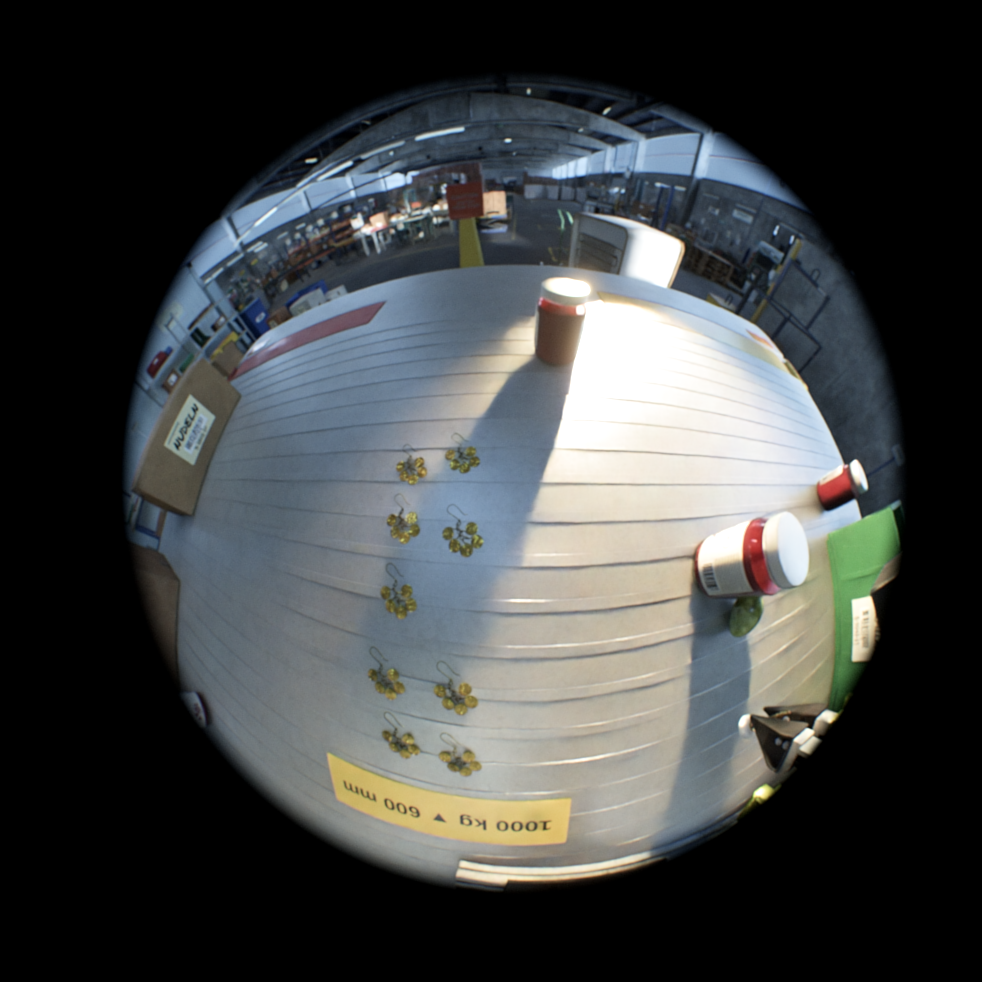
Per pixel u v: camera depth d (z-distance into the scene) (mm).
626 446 280
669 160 4215
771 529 120
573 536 237
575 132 7087
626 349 369
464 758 139
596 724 155
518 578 221
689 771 107
